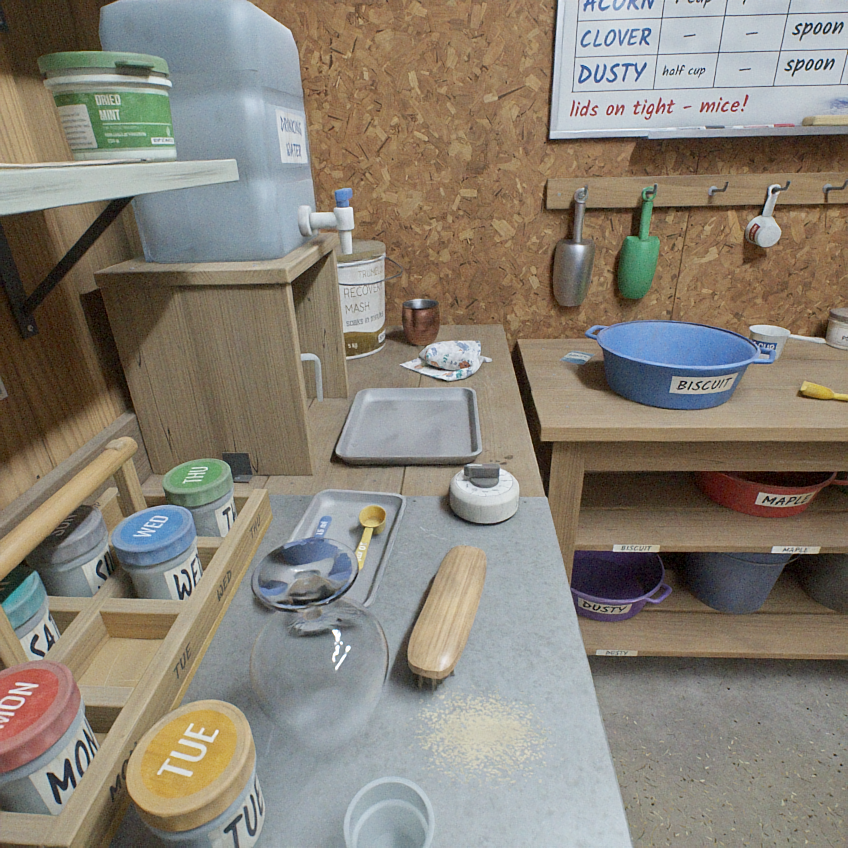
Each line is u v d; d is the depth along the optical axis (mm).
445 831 377
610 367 1163
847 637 1365
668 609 1472
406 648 518
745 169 1319
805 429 1024
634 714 1373
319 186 1395
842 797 1178
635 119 1275
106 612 511
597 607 1402
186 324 709
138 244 824
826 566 1414
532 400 1179
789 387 1184
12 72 591
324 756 427
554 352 1429
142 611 509
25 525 432
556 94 1259
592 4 1182
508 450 854
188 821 314
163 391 755
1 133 573
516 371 1588
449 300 1507
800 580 1524
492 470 686
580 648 512
